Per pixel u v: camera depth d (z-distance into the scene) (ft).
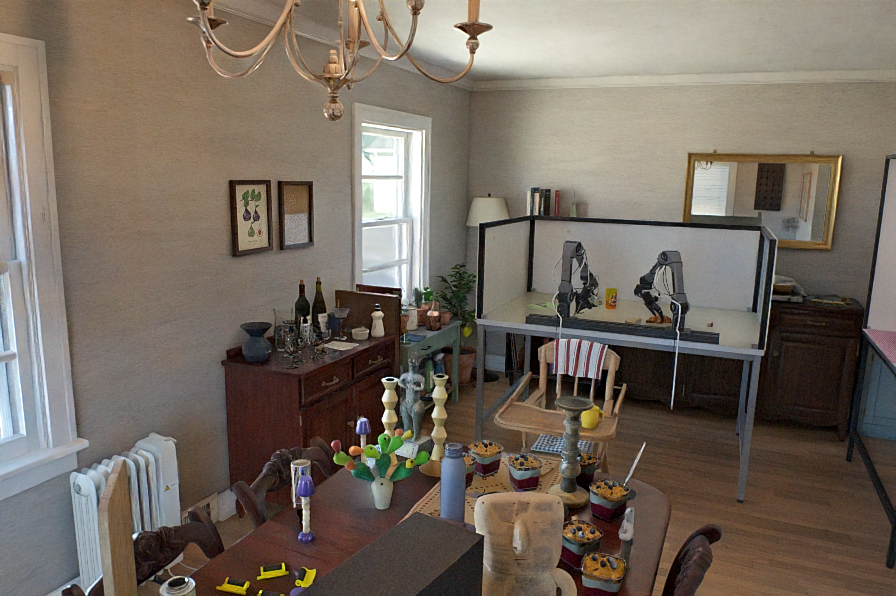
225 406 10.298
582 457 6.446
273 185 10.844
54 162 7.337
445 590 2.814
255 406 9.885
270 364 9.839
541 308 13.773
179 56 8.801
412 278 16.239
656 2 9.388
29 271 7.202
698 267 14.289
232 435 10.176
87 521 7.562
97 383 8.133
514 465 6.276
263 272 10.828
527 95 17.325
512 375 17.334
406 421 7.135
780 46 12.077
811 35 11.086
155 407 9.016
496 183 18.064
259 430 9.930
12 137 6.922
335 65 3.744
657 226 14.483
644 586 4.861
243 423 10.041
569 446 6.028
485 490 6.316
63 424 7.690
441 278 17.357
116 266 8.228
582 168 17.050
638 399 16.673
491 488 6.359
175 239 9.061
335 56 3.771
